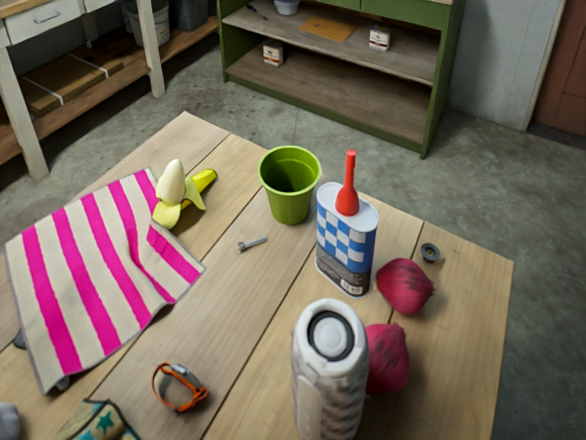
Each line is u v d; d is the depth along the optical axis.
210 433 0.503
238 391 0.542
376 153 2.092
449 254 0.712
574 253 1.595
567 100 2.142
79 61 2.402
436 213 1.769
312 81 2.490
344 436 0.457
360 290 0.641
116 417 0.499
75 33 2.674
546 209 1.777
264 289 0.662
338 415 0.430
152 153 0.936
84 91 2.217
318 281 0.673
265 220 0.778
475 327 0.608
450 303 0.640
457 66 2.288
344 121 2.275
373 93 2.376
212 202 0.815
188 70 2.790
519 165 2.005
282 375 0.558
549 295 1.455
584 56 2.033
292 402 0.484
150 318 0.614
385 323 0.615
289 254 0.716
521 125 2.213
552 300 1.439
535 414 1.153
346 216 0.602
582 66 2.054
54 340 0.593
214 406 0.528
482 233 1.679
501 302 0.640
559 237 1.657
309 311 0.458
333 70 2.594
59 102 2.100
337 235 0.620
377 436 0.499
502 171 1.973
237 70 2.603
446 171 1.979
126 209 0.799
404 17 1.826
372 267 0.694
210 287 0.666
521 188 1.880
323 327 0.449
